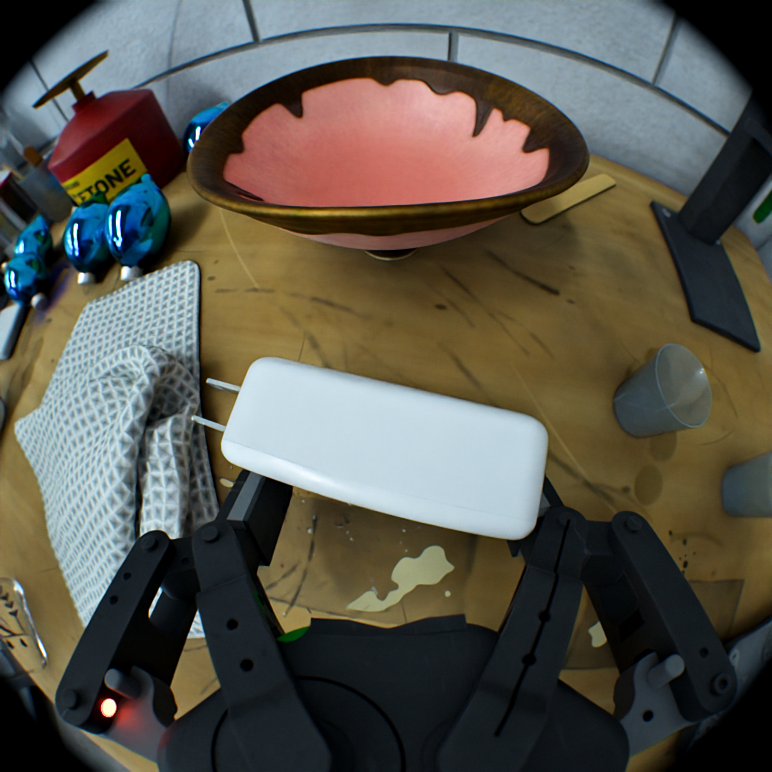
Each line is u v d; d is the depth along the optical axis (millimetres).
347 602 121
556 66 165
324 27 173
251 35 177
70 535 117
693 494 121
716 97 96
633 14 76
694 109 127
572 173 77
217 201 81
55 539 125
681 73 101
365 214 72
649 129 177
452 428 65
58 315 201
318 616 119
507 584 119
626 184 213
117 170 193
